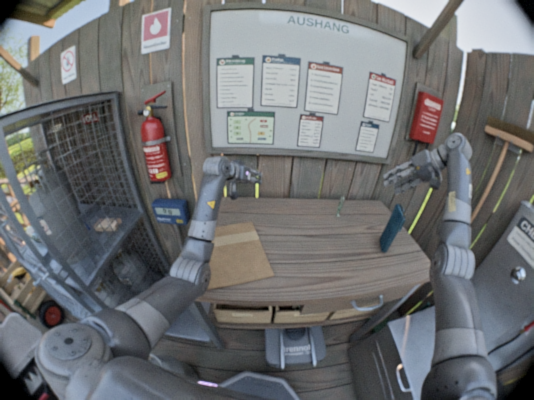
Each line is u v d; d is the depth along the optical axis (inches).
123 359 3.13
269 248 24.98
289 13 20.08
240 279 20.04
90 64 20.91
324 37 22.11
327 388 27.19
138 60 22.75
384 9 18.28
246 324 30.15
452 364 3.51
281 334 32.72
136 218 35.35
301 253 24.32
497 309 11.67
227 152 31.99
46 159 15.72
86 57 19.83
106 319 5.75
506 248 13.29
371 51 22.68
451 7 9.65
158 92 25.99
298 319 29.79
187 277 14.45
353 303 21.13
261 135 30.90
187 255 16.20
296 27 21.39
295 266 22.33
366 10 18.99
